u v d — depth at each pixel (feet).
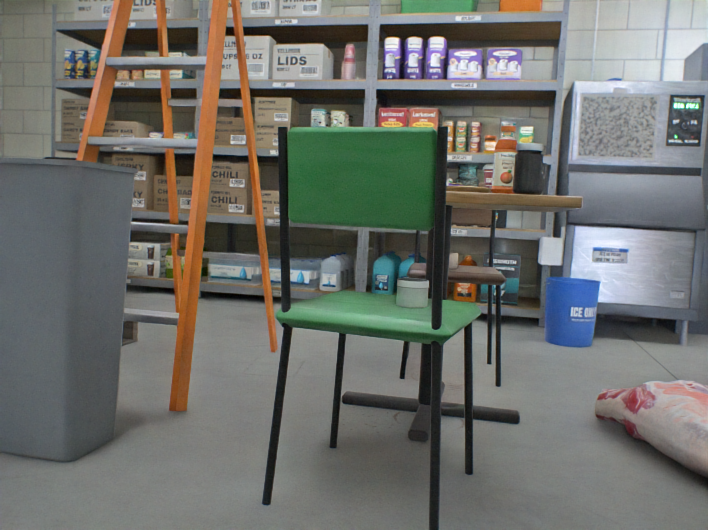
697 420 5.582
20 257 5.095
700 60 12.849
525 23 13.528
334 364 9.094
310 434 6.187
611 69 14.399
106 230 5.346
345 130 4.114
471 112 15.163
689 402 5.920
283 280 4.482
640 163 12.358
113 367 5.669
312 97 15.957
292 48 14.101
